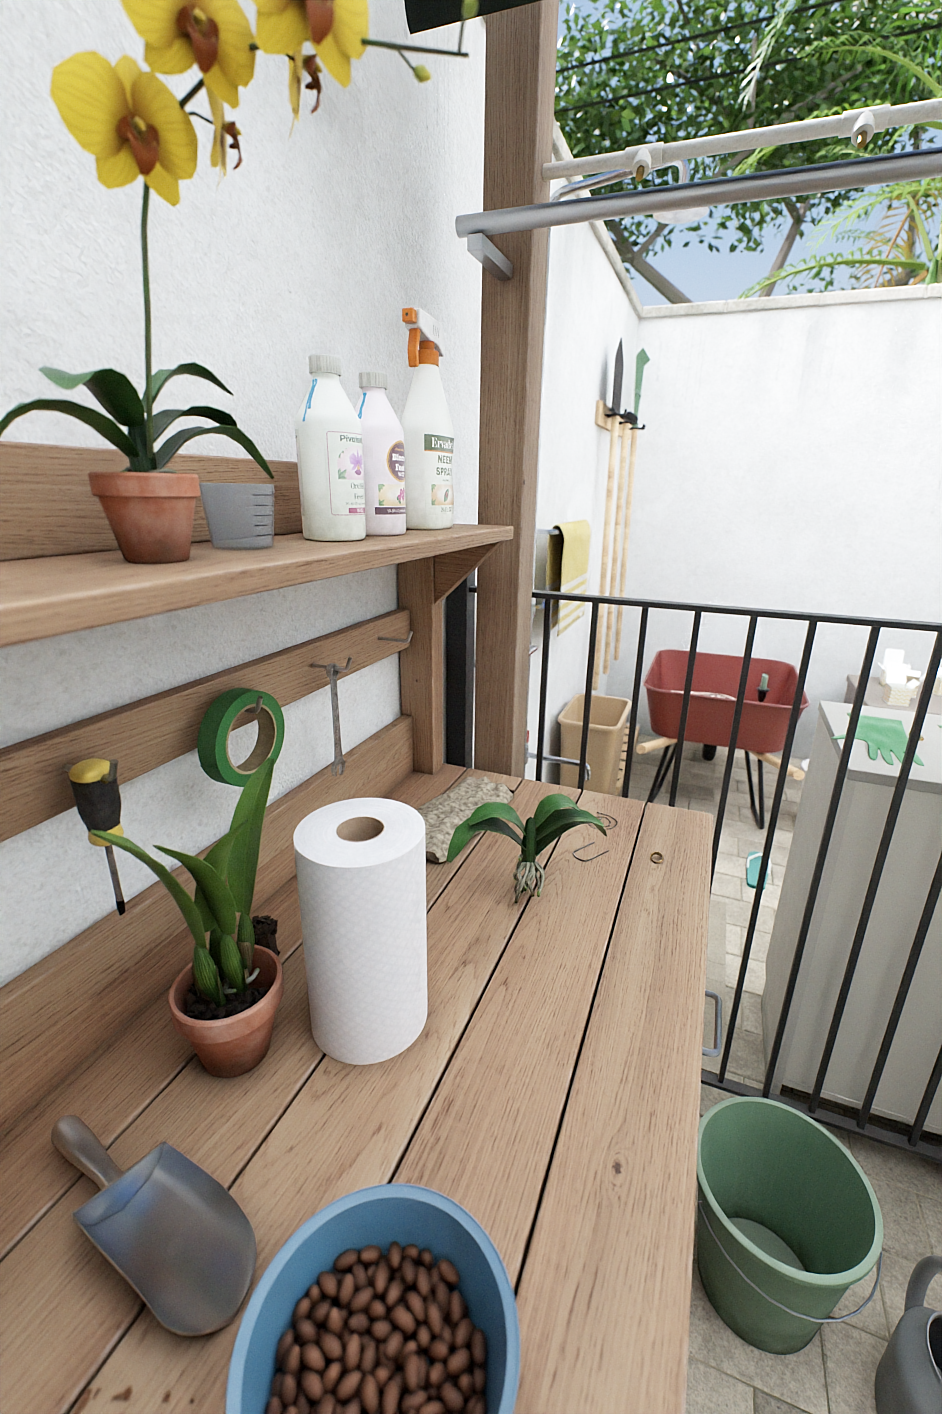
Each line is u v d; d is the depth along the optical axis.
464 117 1.110
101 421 0.427
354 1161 0.512
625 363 2.892
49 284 0.499
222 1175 0.500
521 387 1.027
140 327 0.578
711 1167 1.193
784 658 3.301
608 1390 0.385
